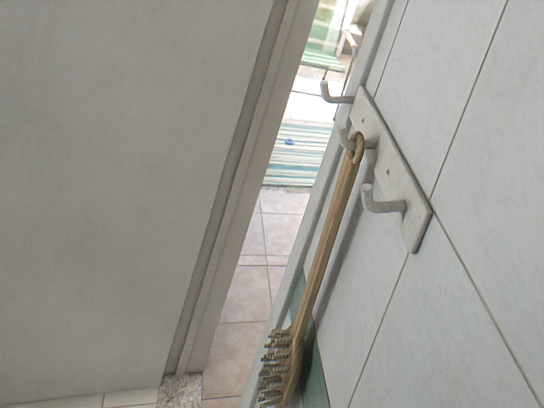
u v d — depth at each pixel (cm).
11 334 150.0
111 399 167.6
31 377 156.7
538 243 36.2
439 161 50.1
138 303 162.6
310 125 375.0
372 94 68.4
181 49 142.4
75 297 153.9
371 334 54.4
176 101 146.5
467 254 43.0
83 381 164.0
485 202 42.4
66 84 134.1
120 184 148.1
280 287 81.8
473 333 40.2
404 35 63.7
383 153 59.7
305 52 418.4
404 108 59.2
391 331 50.9
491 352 38.0
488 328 38.8
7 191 137.0
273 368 64.6
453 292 43.6
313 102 412.2
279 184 299.6
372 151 62.5
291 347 66.5
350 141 60.9
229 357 194.4
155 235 157.3
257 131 162.6
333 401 58.6
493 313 38.7
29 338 152.5
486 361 38.2
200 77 147.0
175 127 148.9
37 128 134.8
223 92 151.0
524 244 37.4
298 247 77.9
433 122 52.8
